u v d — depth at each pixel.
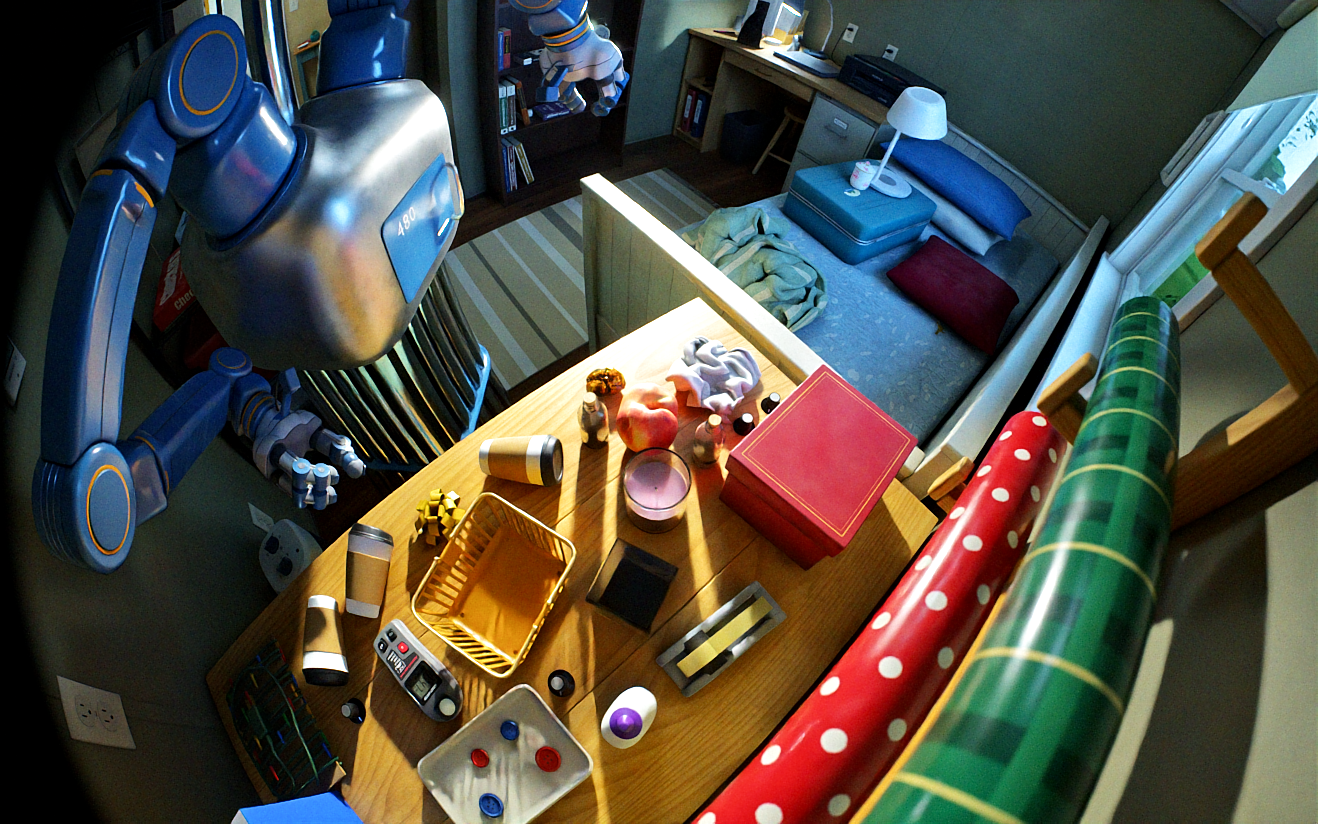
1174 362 0.181
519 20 1.171
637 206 0.864
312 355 0.339
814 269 1.135
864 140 1.789
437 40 1.063
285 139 0.174
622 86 0.456
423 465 0.664
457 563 0.457
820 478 0.523
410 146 0.334
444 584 0.401
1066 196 1.828
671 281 0.897
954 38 1.636
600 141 2.109
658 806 0.400
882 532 0.665
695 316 0.758
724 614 0.510
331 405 0.484
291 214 0.210
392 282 0.379
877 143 1.810
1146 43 1.091
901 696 0.176
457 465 0.512
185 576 0.243
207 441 0.201
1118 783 0.113
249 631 0.273
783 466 0.516
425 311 0.532
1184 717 0.110
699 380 0.650
